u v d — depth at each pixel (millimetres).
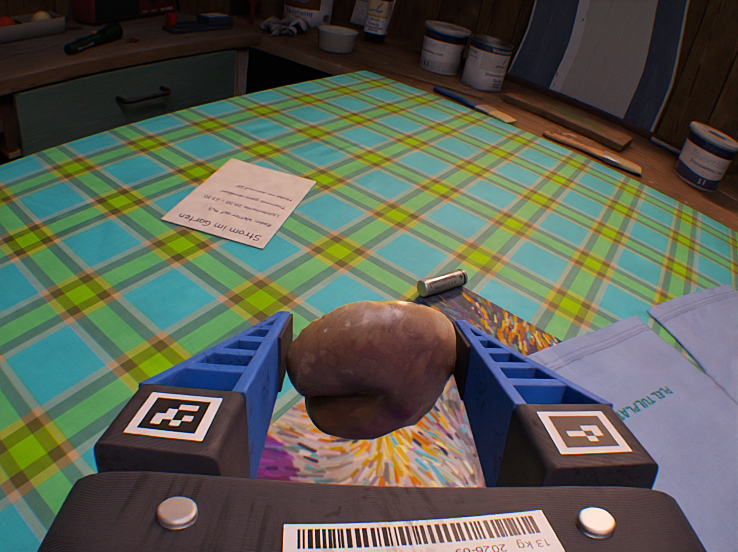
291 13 1429
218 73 1019
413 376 146
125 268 388
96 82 794
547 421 95
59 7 1010
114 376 303
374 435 162
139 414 88
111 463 80
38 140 753
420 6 1470
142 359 319
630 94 1163
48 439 256
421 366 147
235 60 1039
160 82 910
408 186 592
